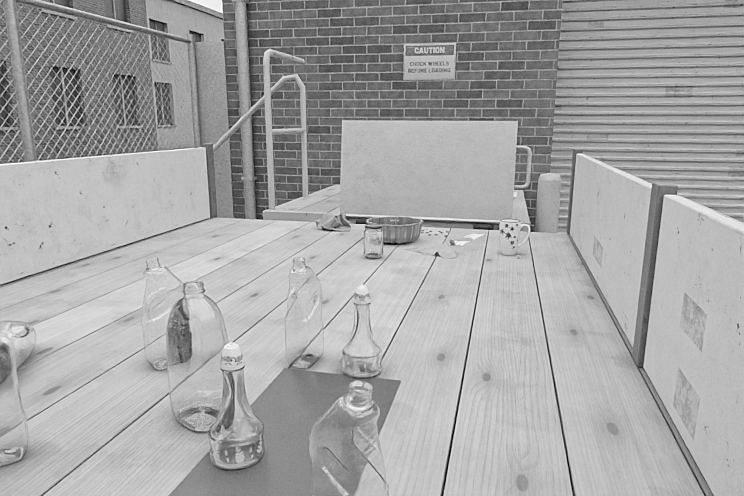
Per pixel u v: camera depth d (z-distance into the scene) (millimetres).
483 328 1502
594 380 1204
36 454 928
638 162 4675
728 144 4498
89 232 2248
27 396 1123
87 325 1513
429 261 2220
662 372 1107
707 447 856
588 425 1025
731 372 785
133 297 1754
